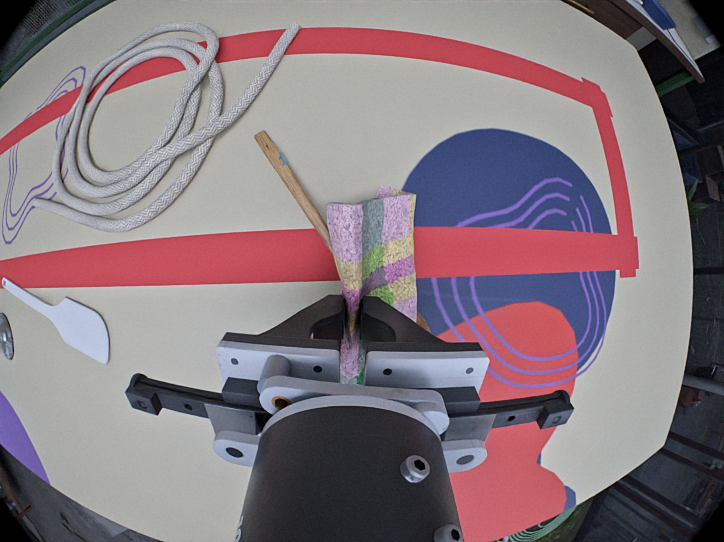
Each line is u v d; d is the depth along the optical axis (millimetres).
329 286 233
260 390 88
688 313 284
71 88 202
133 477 211
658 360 273
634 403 268
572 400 255
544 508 255
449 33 245
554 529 1145
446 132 243
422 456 63
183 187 216
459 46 246
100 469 206
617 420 264
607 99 267
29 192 198
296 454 60
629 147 269
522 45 254
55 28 205
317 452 59
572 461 257
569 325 254
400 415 73
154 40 215
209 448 222
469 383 105
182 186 214
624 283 263
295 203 231
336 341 107
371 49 237
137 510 209
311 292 232
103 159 212
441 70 243
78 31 195
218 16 223
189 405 98
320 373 101
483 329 244
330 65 234
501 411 99
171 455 218
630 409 267
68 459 199
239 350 97
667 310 275
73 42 196
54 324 200
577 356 255
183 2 217
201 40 222
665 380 277
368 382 103
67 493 192
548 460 253
